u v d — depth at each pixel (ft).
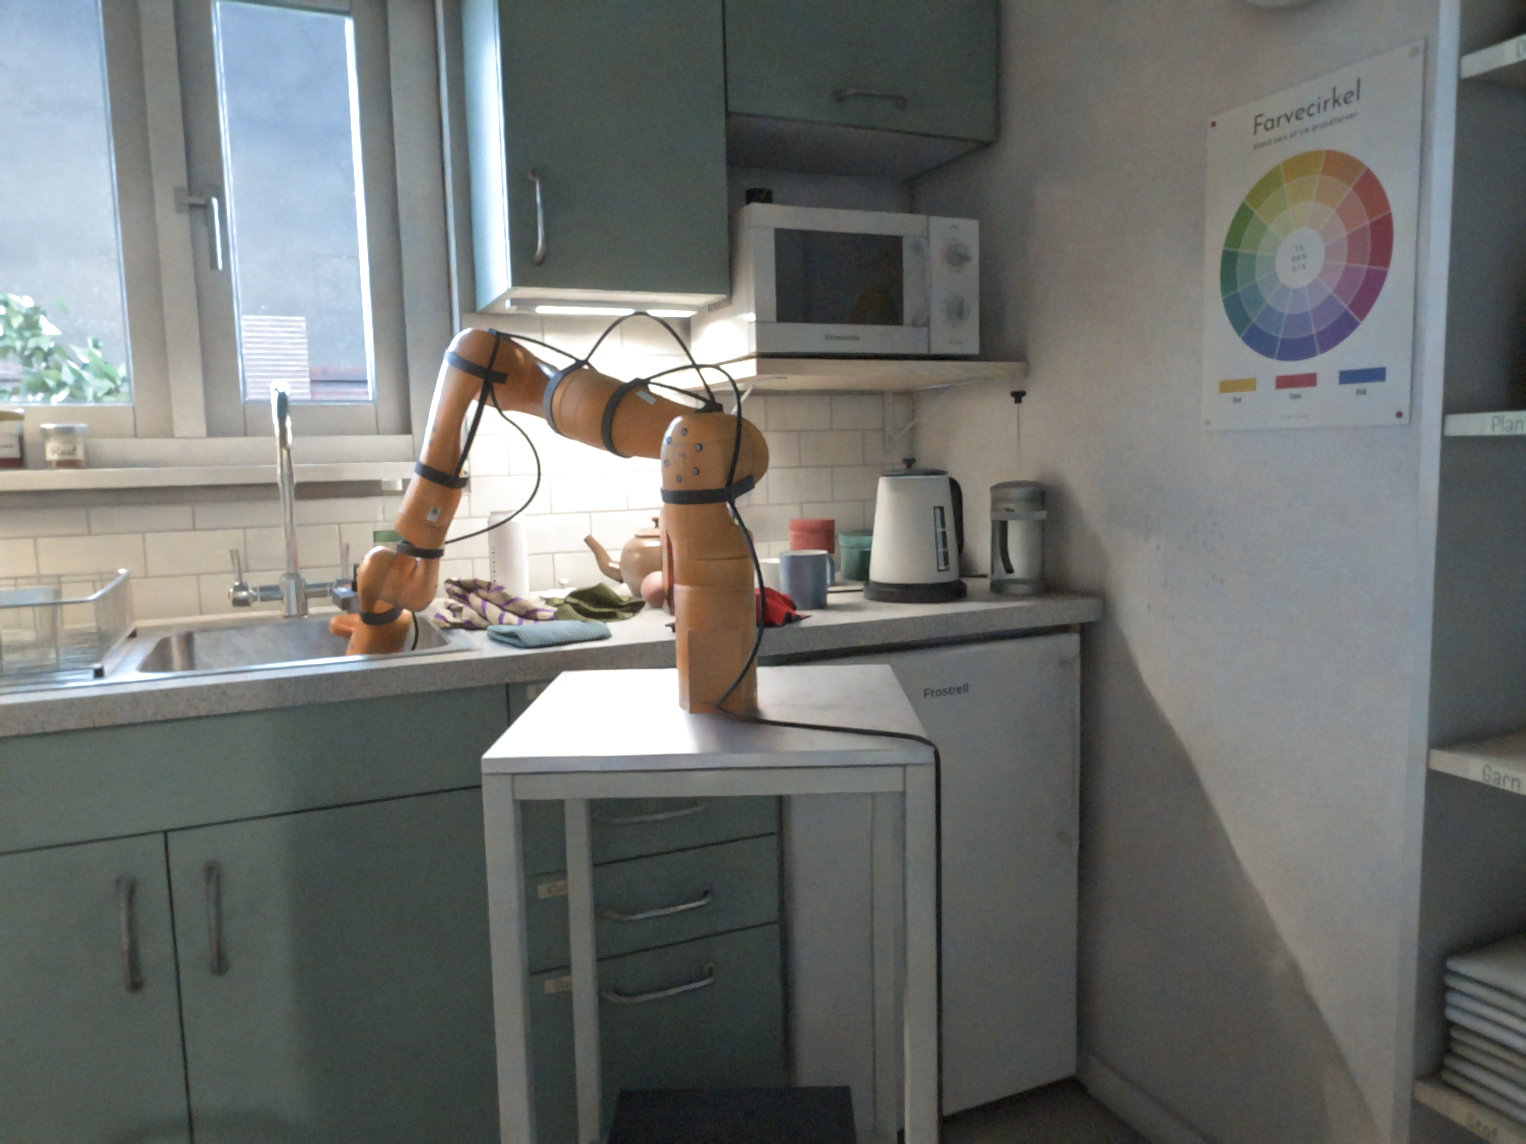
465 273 6.458
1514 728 3.635
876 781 3.461
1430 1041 3.605
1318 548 4.797
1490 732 3.584
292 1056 4.647
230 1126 4.571
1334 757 4.793
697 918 5.366
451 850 4.842
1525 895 3.746
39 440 5.907
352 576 6.001
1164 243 5.499
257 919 4.539
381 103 6.538
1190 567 5.484
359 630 5.040
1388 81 4.351
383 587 4.816
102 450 6.026
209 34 6.143
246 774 4.471
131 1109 4.411
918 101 6.399
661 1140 4.400
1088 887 6.365
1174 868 5.723
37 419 5.978
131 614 5.467
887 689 4.293
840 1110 4.573
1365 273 4.497
